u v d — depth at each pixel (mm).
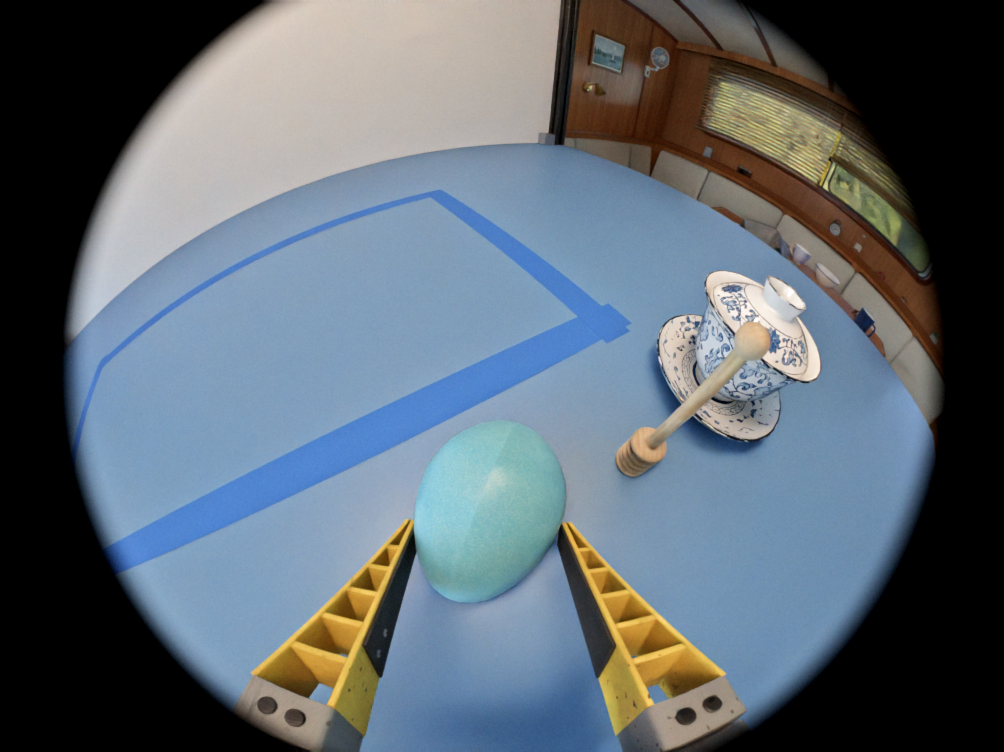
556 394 181
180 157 253
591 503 139
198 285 263
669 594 106
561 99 621
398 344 201
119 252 247
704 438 163
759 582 100
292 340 201
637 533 128
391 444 155
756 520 125
